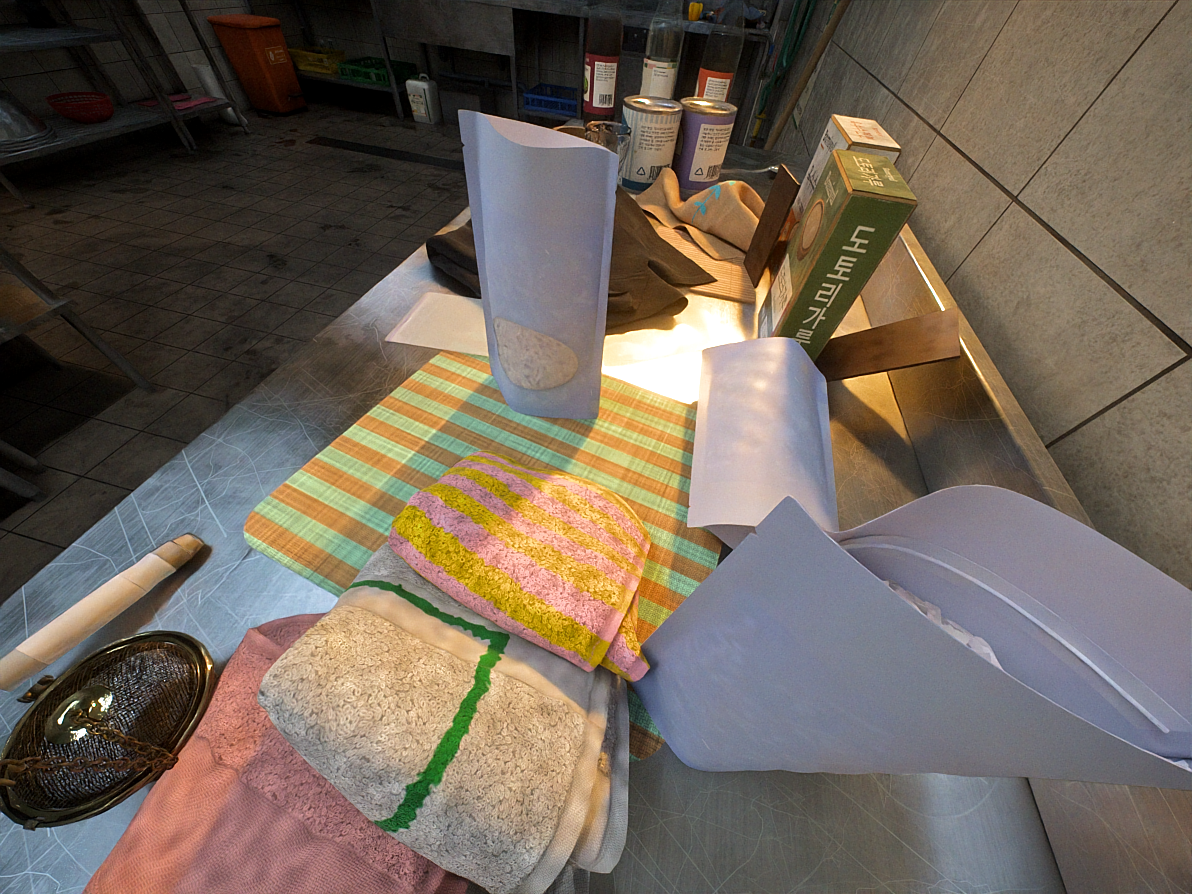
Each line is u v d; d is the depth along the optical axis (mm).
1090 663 94
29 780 155
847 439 373
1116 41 312
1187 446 217
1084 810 193
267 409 343
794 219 500
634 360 422
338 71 3739
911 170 567
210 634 234
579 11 2853
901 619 72
